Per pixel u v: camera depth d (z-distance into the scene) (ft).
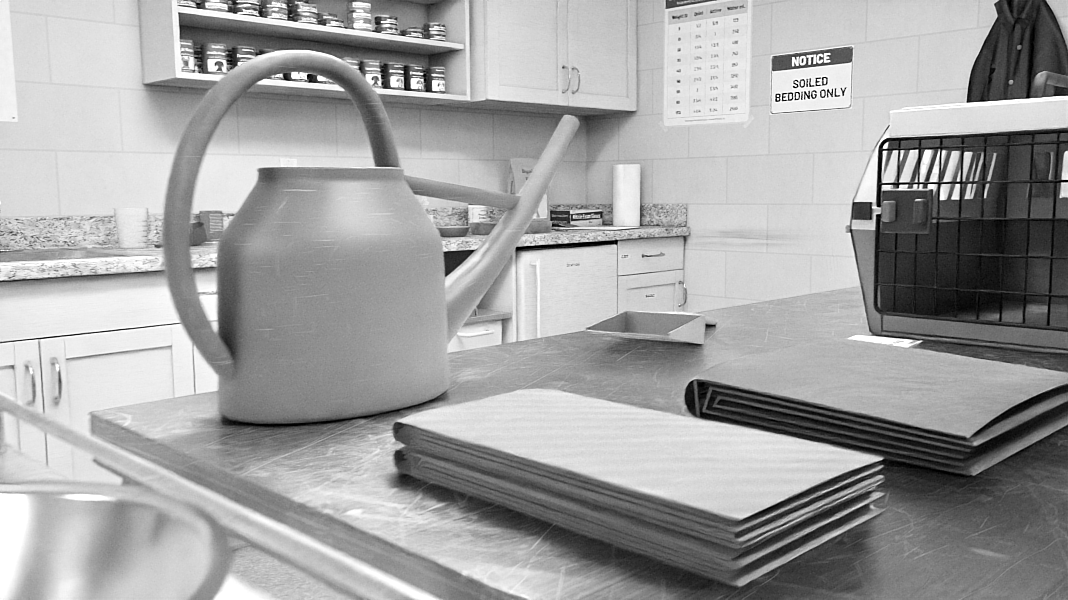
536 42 12.844
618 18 13.972
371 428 2.431
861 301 5.015
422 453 2.001
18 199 9.482
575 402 2.181
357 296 2.501
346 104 12.040
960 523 1.712
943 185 11.248
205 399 2.795
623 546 1.600
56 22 9.611
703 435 1.873
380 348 2.552
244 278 2.439
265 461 2.145
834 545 1.610
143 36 10.121
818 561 1.542
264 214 2.466
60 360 7.989
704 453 1.747
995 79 10.523
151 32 9.973
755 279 13.186
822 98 12.239
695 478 1.598
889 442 2.104
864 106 11.857
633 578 1.481
